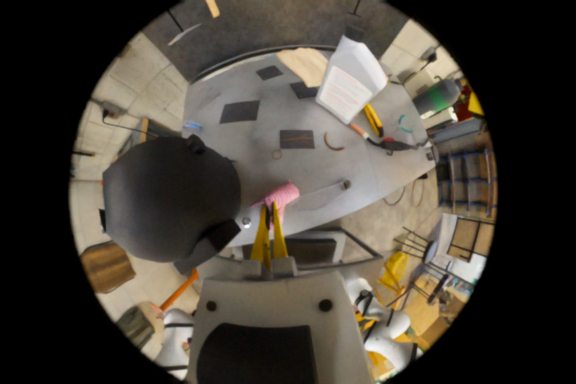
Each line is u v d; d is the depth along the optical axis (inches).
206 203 4.72
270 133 12.54
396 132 12.30
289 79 12.32
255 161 12.62
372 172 12.51
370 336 5.51
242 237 12.81
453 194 29.92
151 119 14.50
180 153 3.67
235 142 12.59
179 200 3.32
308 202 12.66
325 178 12.59
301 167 12.59
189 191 3.80
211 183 5.26
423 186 45.29
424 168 12.32
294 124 12.49
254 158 12.61
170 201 2.96
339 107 10.46
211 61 10.81
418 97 11.26
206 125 12.56
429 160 11.68
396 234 46.49
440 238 46.15
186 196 3.63
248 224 12.60
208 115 12.53
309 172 12.59
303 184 12.62
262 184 12.66
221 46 8.59
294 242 37.36
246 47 10.58
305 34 9.23
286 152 12.57
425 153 11.99
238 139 12.58
